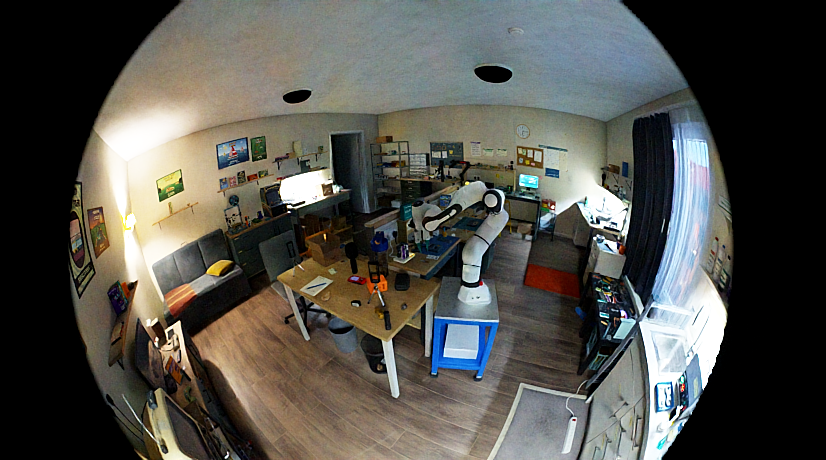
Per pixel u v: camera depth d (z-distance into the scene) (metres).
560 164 3.406
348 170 5.658
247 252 2.908
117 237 0.716
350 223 5.200
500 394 1.371
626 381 0.597
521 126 3.540
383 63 1.717
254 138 2.928
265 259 2.060
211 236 2.555
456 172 4.744
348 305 1.370
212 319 2.171
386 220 1.884
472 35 1.034
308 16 0.652
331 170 4.542
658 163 0.808
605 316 1.277
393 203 5.643
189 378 0.829
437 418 1.274
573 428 0.843
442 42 1.225
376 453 1.031
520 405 1.233
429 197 2.404
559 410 1.067
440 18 0.836
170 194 1.895
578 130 2.869
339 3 0.593
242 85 1.334
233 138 2.599
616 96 1.123
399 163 5.020
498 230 1.170
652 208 1.068
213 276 2.356
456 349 1.500
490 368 1.623
